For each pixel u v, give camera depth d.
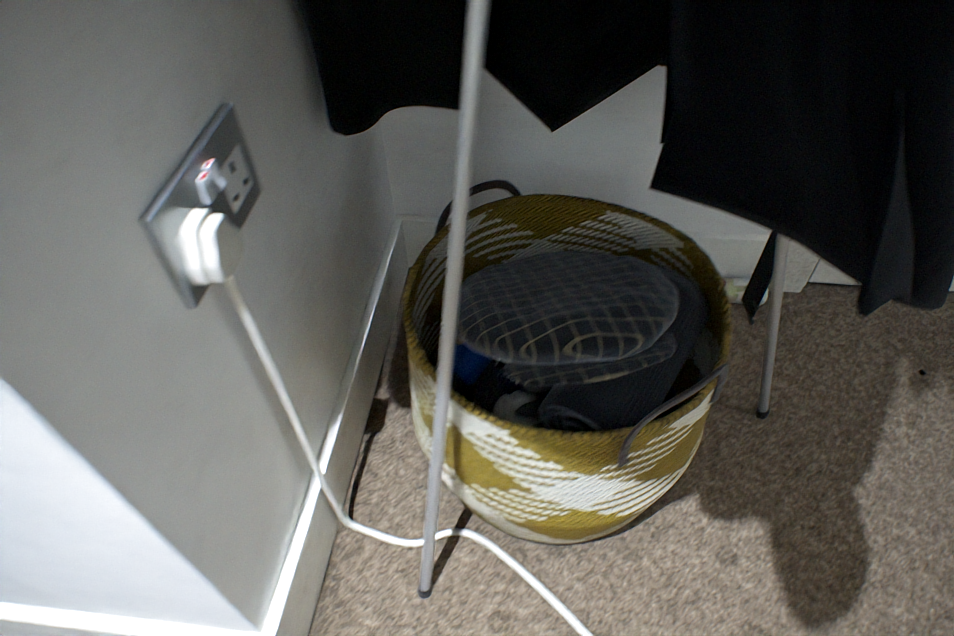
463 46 0.602
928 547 0.804
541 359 0.548
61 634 0.694
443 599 0.776
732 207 0.548
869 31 0.362
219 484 0.542
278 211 0.621
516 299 0.611
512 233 0.842
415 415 0.778
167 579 0.540
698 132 0.518
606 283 0.622
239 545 0.588
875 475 0.871
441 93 0.657
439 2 0.576
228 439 0.552
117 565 0.526
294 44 0.630
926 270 0.441
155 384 0.441
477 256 0.843
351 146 0.830
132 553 0.497
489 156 0.981
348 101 0.643
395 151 0.995
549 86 0.616
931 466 0.877
